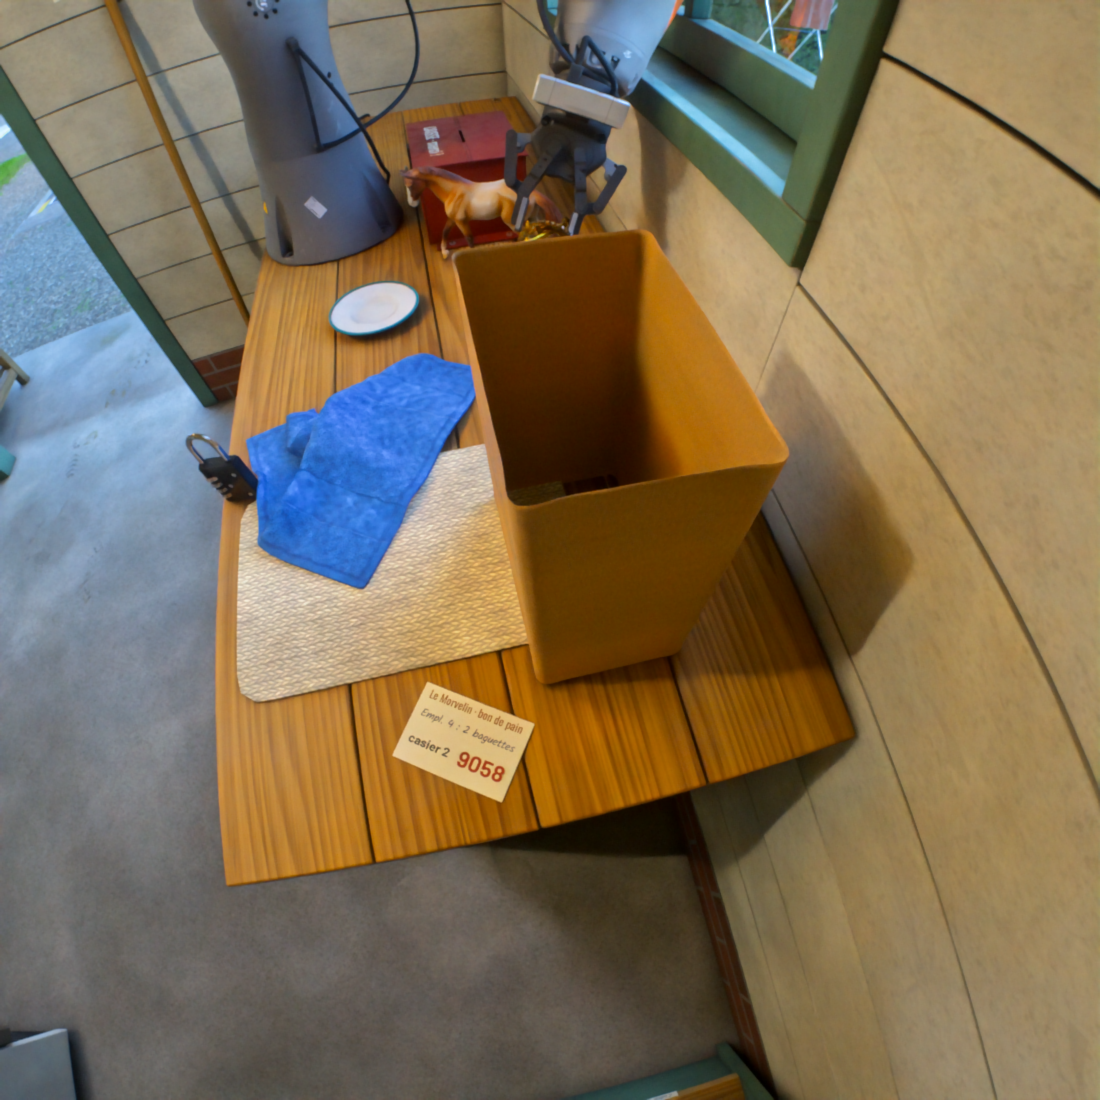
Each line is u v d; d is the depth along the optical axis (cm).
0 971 100.7
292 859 39.1
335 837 39.9
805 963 62.6
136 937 108.5
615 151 61.2
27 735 128.0
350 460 51.6
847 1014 52.1
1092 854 21.7
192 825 120.9
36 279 235.6
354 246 70.7
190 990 104.5
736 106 42.0
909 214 24.3
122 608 145.2
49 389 189.6
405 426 54.9
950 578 29.9
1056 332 18.8
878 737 40.9
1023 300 19.8
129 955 106.5
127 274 124.2
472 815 40.9
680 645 44.1
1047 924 24.8
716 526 26.7
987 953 30.0
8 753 125.4
